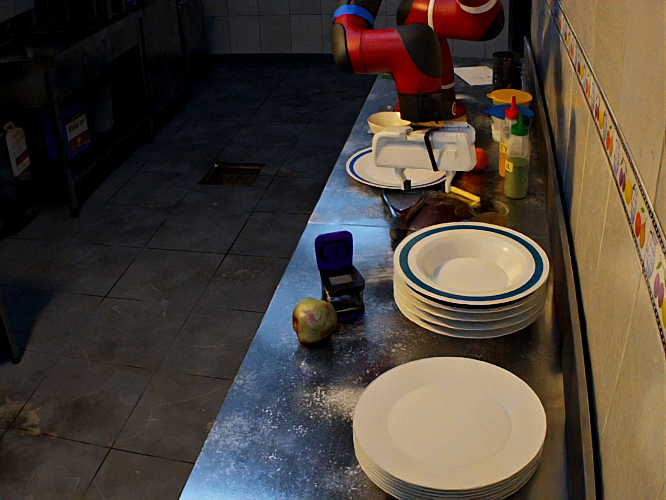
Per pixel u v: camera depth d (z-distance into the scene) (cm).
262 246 331.4
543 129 178.3
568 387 105.1
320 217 163.5
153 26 429.2
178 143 445.6
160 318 286.2
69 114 374.4
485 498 89.1
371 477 95.6
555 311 128.6
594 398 95.8
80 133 386.4
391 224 159.3
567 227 142.3
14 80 334.7
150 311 290.7
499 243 130.5
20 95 338.4
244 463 101.1
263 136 447.1
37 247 341.2
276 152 424.2
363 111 221.6
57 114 337.1
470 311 114.6
